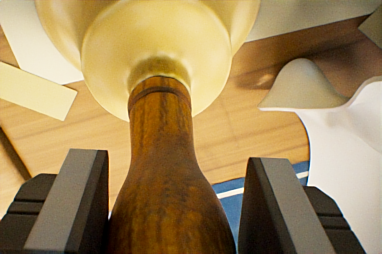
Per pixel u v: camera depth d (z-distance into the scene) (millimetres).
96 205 85
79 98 226
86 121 234
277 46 215
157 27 145
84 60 155
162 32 145
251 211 94
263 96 230
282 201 81
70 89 222
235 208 272
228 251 95
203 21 147
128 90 149
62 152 244
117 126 236
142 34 145
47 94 223
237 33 195
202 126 239
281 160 96
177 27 146
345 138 225
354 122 192
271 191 84
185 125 128
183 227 93
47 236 70
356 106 182
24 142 239
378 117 178
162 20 145
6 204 263
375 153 221
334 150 240
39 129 235
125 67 149
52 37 199
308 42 214
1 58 212
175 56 146
